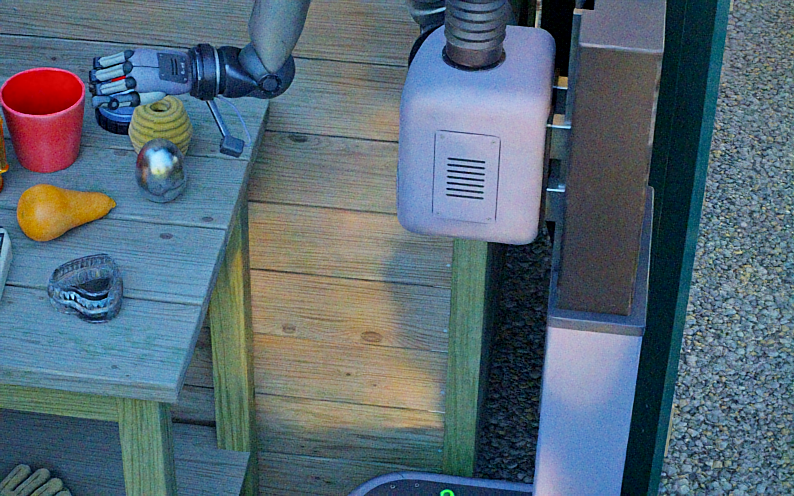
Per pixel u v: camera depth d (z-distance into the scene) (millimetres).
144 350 2062
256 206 2577
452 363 2705
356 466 2860
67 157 2306
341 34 2391
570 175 1976
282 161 2526
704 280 3447
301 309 2681
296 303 2675
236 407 2706
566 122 2023
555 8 3314
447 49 2023
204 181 2305
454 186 2045
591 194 1987
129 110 2363
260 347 2736
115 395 2041
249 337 2655
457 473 2840
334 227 2583
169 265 2178
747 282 3445
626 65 1883
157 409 2088
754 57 4044
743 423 3152
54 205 2167
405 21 2367
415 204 2081
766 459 3086
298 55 2418
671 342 2619
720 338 3321
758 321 3360
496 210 2058
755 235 3555
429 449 2820
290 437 2841
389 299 2649
